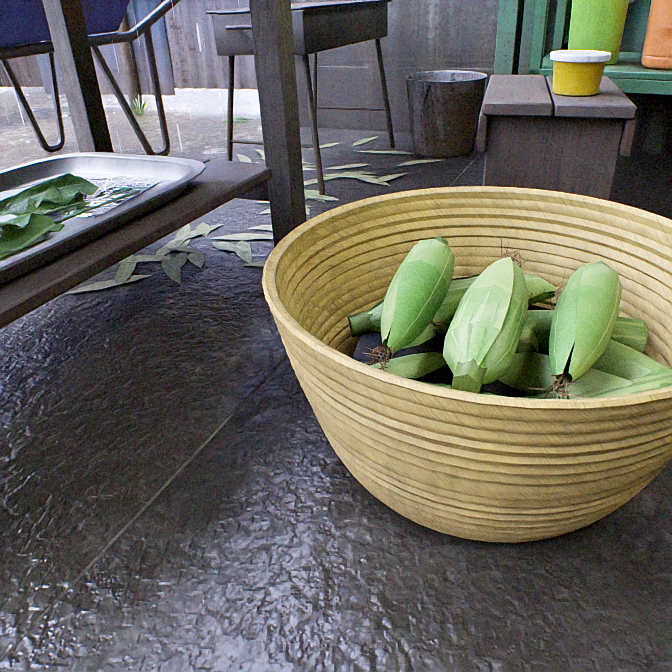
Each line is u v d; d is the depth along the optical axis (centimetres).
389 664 39.6
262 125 88.6
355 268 63.5
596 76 85.3
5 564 47.9
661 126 146.6
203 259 100.8
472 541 48.3
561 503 39.5
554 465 35.8
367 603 43.8
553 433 33.4
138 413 65.1
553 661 39.2
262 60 83.3
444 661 39.6
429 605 43.4
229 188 83.2
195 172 81.0
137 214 73.0
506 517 41.4
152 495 54.3
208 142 188.0
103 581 46.3
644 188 125.8
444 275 54.5
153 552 48.6
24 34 130.2
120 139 199.9
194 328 81.0
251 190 96.1
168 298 89.3
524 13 142.8
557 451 34.6
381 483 44.9
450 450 36.6
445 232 66.6
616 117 81.2
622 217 58.4
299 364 43.6
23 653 41.1
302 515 51.5
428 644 40.8
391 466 41.7
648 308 56.3
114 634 42.3
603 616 41.8
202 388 68.7
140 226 71.2
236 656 40.6
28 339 80.4
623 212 58.0
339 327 62.1
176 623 42.9
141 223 72.1
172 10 231.6
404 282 51.3
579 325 44.1
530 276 63.2
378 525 50.2
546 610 42.5
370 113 183.2
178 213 74.7
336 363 37.3
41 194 77.0
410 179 137.4
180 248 106.1
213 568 47.1
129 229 70.5
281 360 73.2
